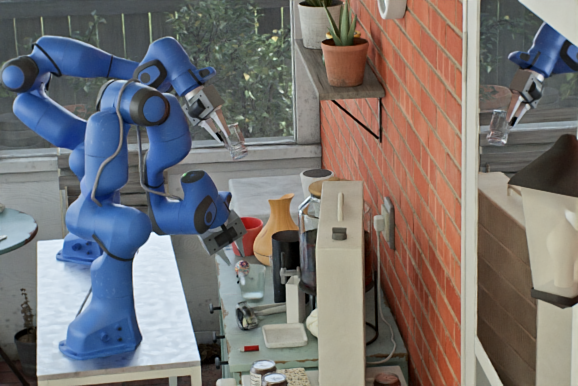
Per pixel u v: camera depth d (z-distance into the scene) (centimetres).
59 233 604.4
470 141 307.3
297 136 601.3
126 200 593.4
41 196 599.2
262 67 595.6
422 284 374.4
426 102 354.1
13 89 465.1
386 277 437.7
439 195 343.8
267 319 425.6
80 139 474.5
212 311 469.5
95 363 404.9
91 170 400.9
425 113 356.2
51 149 598.0
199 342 623.0
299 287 407.7
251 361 398.9
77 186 590.5
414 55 367.5
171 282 459.5
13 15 813.0
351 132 501.3
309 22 466.8
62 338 421.5
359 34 435.0
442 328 350.0
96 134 398.0
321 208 363.0
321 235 344.8
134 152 592.1
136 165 595.7
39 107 470.2
